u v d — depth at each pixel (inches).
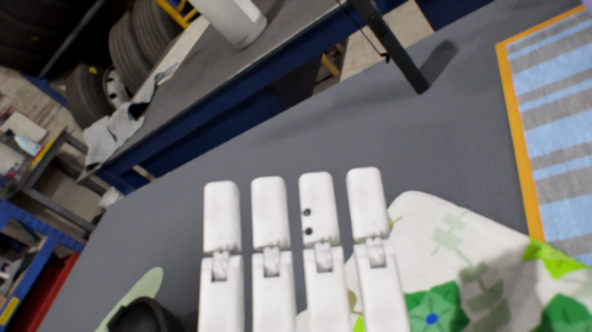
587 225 9.05
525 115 12.01
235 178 22.83
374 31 14.44
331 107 20.36
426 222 11.53
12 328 99.95
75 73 128.47
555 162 10.48
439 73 16.16
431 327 9.85
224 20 24.56
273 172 20.35
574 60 11.98
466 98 14.29
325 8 20.52
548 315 7.95
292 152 20.28
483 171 11.97
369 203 6.37
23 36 108.37
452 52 16.41
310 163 18.57
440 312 9.98
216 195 6.58
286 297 5.82
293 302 5.85
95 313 24.72
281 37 22.47
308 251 6.26
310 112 21.54
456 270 10.38
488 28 15.78
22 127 123.83
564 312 7.81
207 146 35.84
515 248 9.47
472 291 9.76
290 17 23.62
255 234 6.36
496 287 9.25
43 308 93.40
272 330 5.60
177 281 20.27
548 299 8.06
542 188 10.30
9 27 104.82
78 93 127.05
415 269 11.11
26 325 102.41
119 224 31.85
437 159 13.49
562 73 12.00
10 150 119.42
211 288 5.97
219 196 6.57
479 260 10.09
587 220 9.11
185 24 90.18
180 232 23.44
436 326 9.78
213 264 6.23
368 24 14.28
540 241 9.23
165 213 26.73
